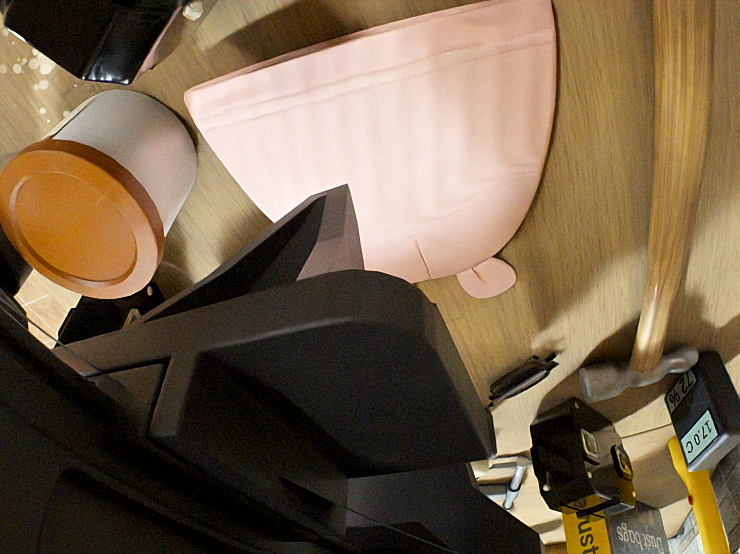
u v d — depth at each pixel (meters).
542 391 0.387
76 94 0.219
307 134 0.216
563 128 0.226
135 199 0.179
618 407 0.408
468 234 0.252
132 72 0.130
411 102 0.203
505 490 0.520
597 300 0.310
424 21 0.181
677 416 0.364
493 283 0.295
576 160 0.238
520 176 0.231
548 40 0.186
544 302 0.312
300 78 0.199
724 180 0.237
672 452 0.453
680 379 0.363
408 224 0.245
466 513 0.109
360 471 0.053
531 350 0.348
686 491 0.601
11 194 0.176
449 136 0.213
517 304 0.314
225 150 0.230
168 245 0.290
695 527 0.706
